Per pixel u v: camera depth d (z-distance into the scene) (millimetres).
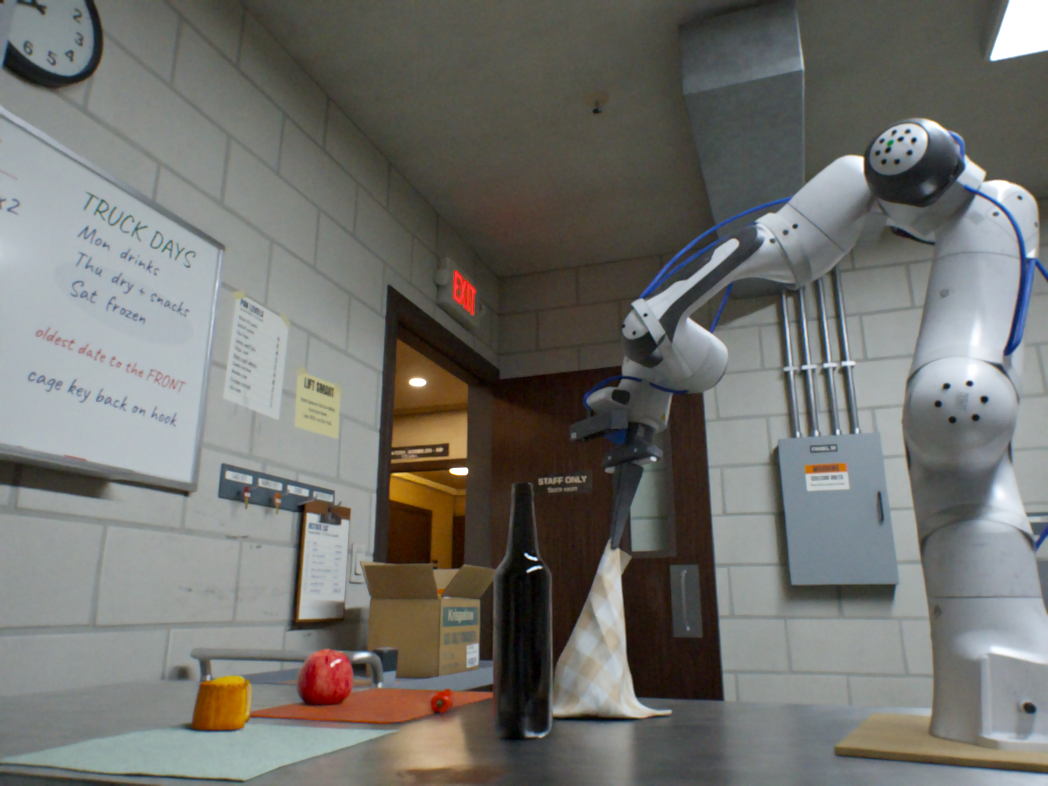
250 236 2012
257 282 2022
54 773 678
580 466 3292
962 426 788
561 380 3429
